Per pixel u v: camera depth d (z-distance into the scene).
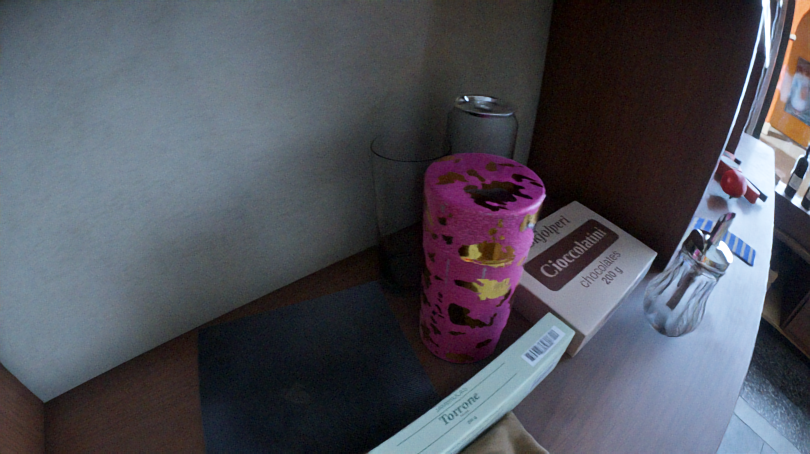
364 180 0.345
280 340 0.299
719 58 0.229
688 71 0.264
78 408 0.205
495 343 0.289
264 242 0.309
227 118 0.226
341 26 0.238
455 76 0.339
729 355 0.281
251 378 0.266
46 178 0.143
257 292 0.333
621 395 0.262
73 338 0.206
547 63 0.405
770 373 1.122
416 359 0.292
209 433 0.222
